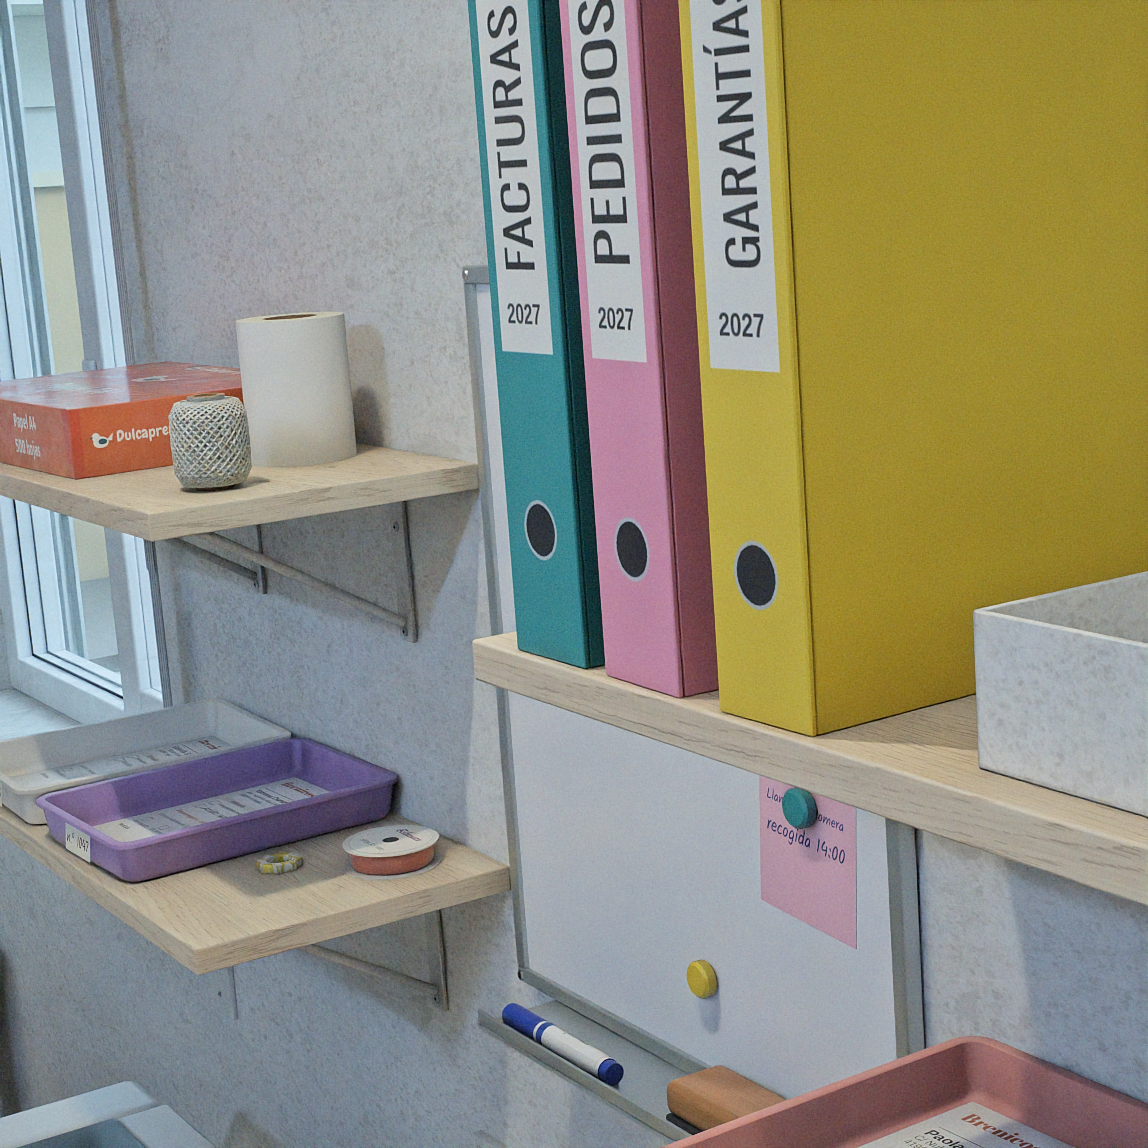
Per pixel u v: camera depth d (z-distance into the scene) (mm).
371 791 1733
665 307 834
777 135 754
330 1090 1984
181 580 2097
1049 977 1134
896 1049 1232
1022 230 821
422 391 1618
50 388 1784
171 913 1566
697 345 844
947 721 802
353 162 1652
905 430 800
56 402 1667
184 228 1951
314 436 1606
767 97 755
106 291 2535
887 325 789
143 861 1632
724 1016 1386
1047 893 1125
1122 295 855
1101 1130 1100
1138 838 660
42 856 1758
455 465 1553
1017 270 822
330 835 1720
